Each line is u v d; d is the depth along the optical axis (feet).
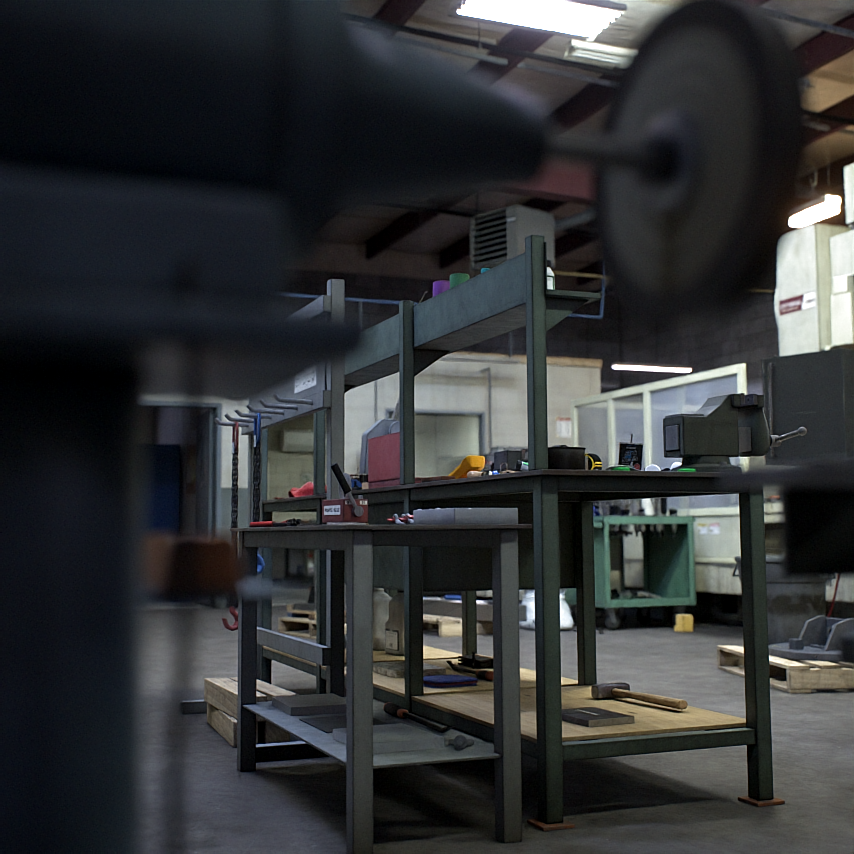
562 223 42.905
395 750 9.511
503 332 12.076
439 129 2.085
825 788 11.179
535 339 10.116
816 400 22.952
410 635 12.698
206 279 1.776
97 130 1.766
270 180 1.889
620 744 10.072
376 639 17.504
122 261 1.731
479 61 36.913
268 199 1.834
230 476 39.926
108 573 1.813
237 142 1.842
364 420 41.920
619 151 2.351
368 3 33.101
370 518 14.404
